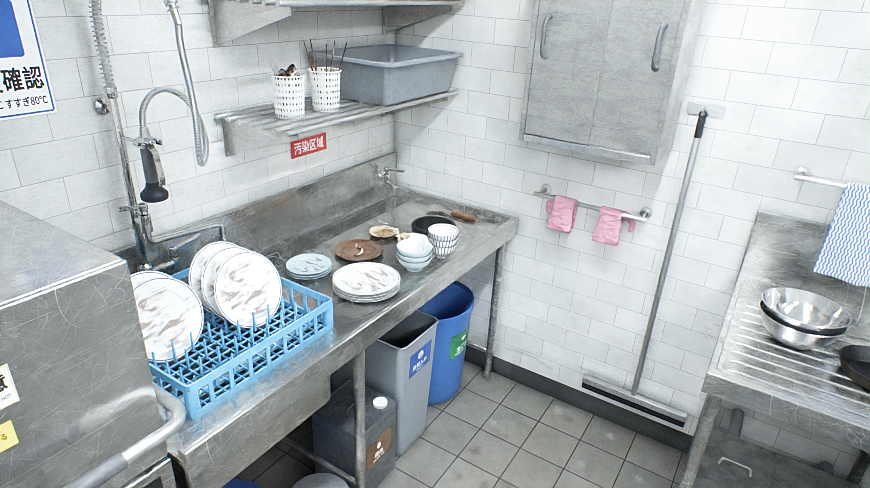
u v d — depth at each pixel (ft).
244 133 6.121
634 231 7.389
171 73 5.550
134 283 4.986
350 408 6.990
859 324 6.173
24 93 4.530
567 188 7.694
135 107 5.337
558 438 8.228
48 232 3.681
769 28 5.868
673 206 7.010
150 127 5.516
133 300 3.492
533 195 8.011
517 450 7.979
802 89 5.892
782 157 6.198
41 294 3.019
